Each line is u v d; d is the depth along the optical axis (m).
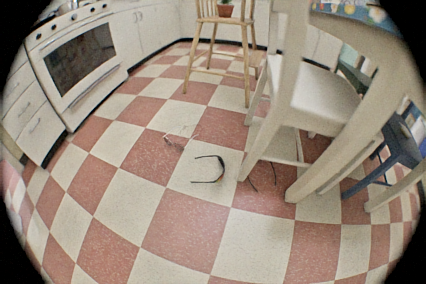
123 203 0.599
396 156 0.289
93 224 0.510
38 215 0.429
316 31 1.311
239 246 0.515
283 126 0.924
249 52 1.791
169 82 1.224
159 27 1.416
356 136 0.254
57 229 0.431
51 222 0.441
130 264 0.432
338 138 0.330
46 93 0.503
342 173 0.474
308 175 0.473
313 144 0.840
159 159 0.756
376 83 0.174
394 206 0.495
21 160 0.564
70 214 0.509
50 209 0.487
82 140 0.819
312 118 0.346
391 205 0.509
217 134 0.866
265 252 0.494
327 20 0.374
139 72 1.394
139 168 0.718
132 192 0.637
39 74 0.381
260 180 0.698
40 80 0.421
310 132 0.853
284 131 0.897
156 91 1.139
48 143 0.616
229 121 0.933
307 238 0.512
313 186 0.465
